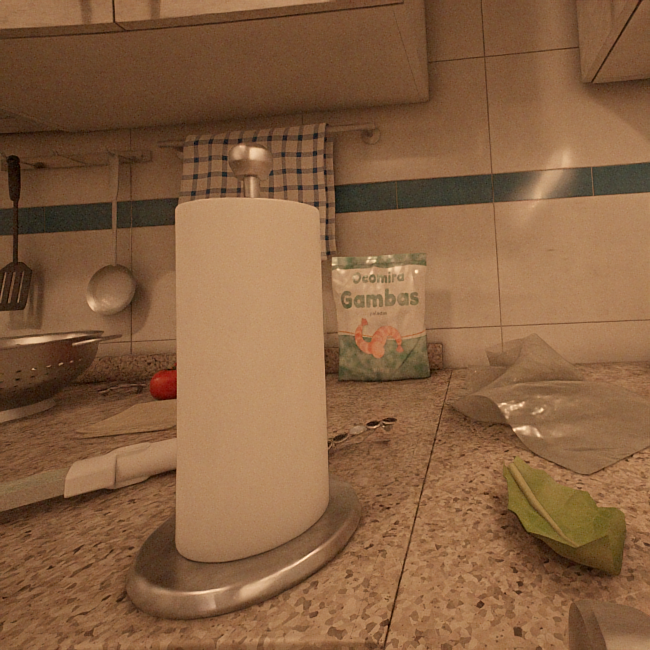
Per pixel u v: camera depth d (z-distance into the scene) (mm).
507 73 843
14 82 709
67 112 823
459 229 834
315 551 256
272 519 259
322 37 611
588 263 806
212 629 219
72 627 231
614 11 618
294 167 805
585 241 809
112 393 755
